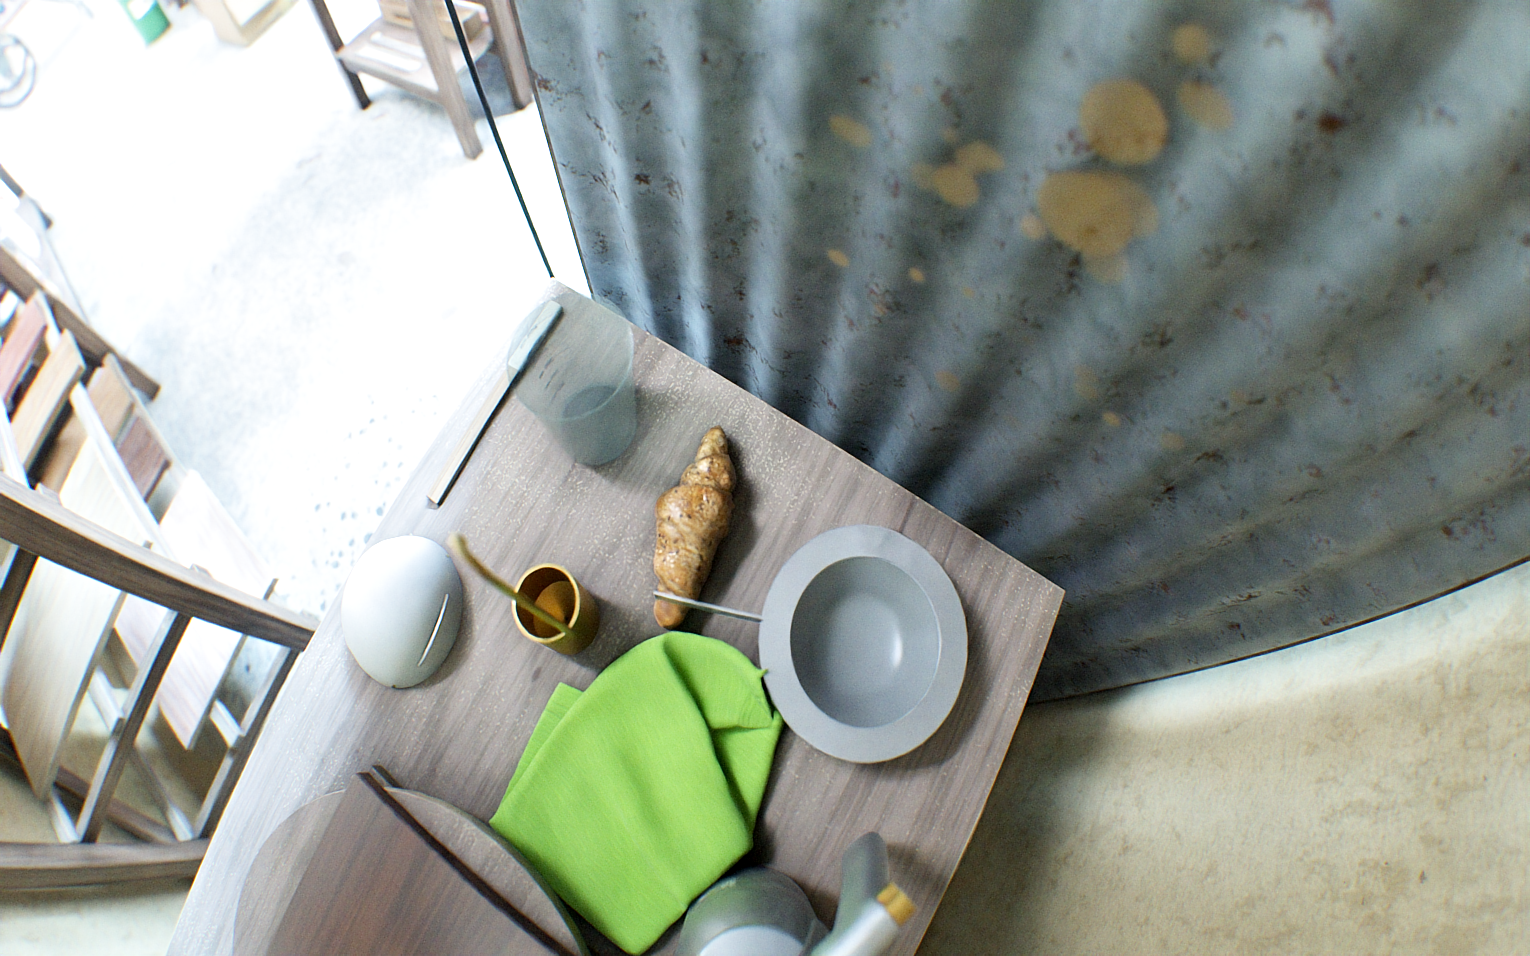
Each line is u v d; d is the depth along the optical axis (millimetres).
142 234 1482
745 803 459
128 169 1615
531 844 436
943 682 460
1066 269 326
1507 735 190
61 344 730
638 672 478
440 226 1454
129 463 953
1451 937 167
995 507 565
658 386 591
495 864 394
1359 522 291
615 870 434
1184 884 456
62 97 1934
